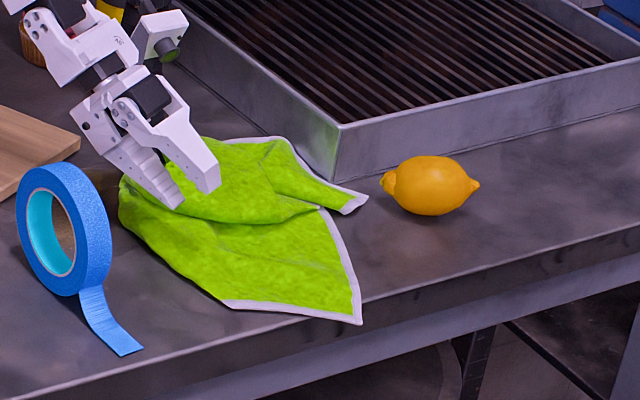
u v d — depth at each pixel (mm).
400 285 1212
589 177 1403
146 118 1124
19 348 1076
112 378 1073
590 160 1430
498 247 1280
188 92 1424
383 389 1571
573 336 2067
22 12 1509
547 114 1453
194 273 1166
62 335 1096
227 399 1209
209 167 1131
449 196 1275
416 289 1217
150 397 1158
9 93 1373
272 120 1364
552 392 2551
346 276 1201
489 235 1294
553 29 1588
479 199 1341
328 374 1265
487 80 1466
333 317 1161
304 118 1327
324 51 1464
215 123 1383
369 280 1211
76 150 1301
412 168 1279
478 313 1341
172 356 1099
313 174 1321
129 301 1141
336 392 1556
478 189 1355
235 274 1177
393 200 1318
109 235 1092
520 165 1403
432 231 1286
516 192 1361
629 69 1496
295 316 1157
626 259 1430
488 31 1546
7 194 1224
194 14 1478
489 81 1464
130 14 1283
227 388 1202
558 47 1543
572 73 1445
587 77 1462
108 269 1104
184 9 1435
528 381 2494
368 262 1233
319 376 1260
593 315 2116
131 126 1125
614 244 1342
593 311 2124
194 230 1203
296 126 1338
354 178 1334
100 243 1088
